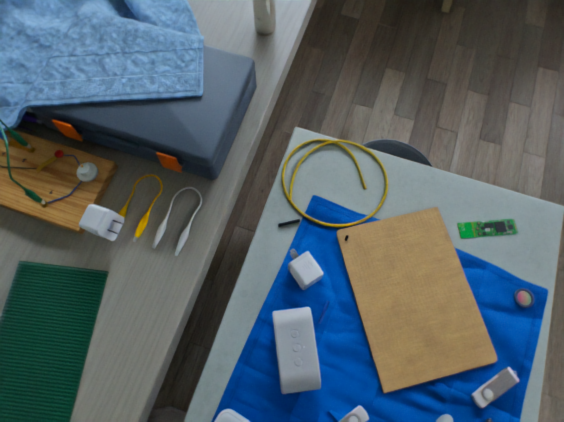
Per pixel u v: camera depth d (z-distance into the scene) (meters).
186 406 1.193
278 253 0.620
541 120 1.514
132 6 0.676
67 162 0.593
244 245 1.351
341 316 0.589
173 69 0.590
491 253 0.622
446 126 1.503
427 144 1.478
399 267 0.607
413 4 1.689
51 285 0.548
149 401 0.516
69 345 0.524
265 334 0.580
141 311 0.541
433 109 1.526
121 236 0.574
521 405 0.553
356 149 0.678
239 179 0.611
